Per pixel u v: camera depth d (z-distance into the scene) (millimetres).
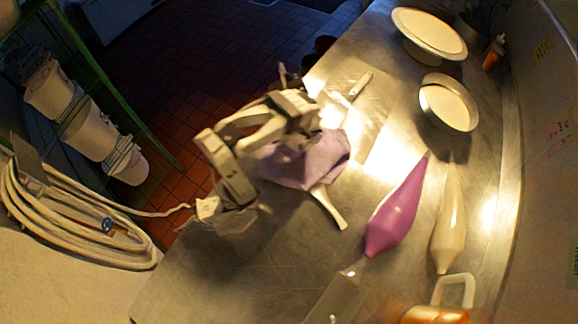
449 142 553
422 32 596
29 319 171
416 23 618
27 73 565
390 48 708
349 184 520
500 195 465
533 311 192
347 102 604
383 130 573
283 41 2030
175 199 1459
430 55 659
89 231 480
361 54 691
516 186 400
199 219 420
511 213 381
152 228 1380
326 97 617
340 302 408
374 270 440
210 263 460
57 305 252
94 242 508
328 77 648
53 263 341
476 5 982
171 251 470
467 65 692
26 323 161
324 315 398
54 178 541
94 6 1718
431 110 509
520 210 360
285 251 468
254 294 433
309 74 655
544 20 377
